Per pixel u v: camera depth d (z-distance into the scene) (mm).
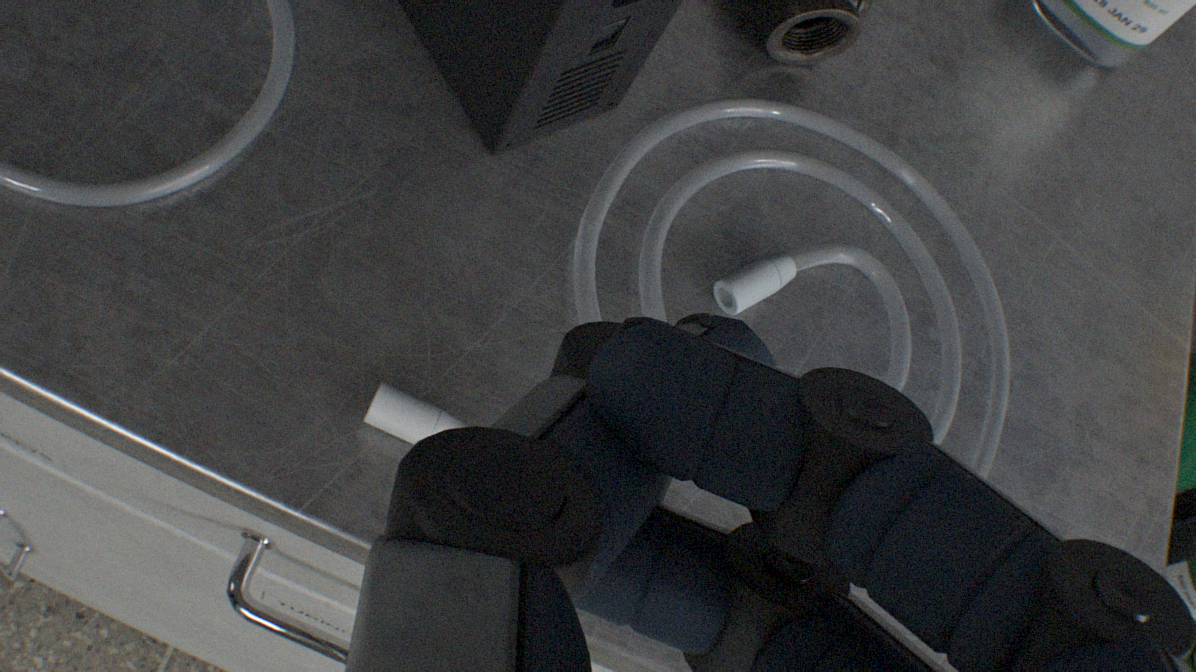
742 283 482
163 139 443
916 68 582
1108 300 566
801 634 132
